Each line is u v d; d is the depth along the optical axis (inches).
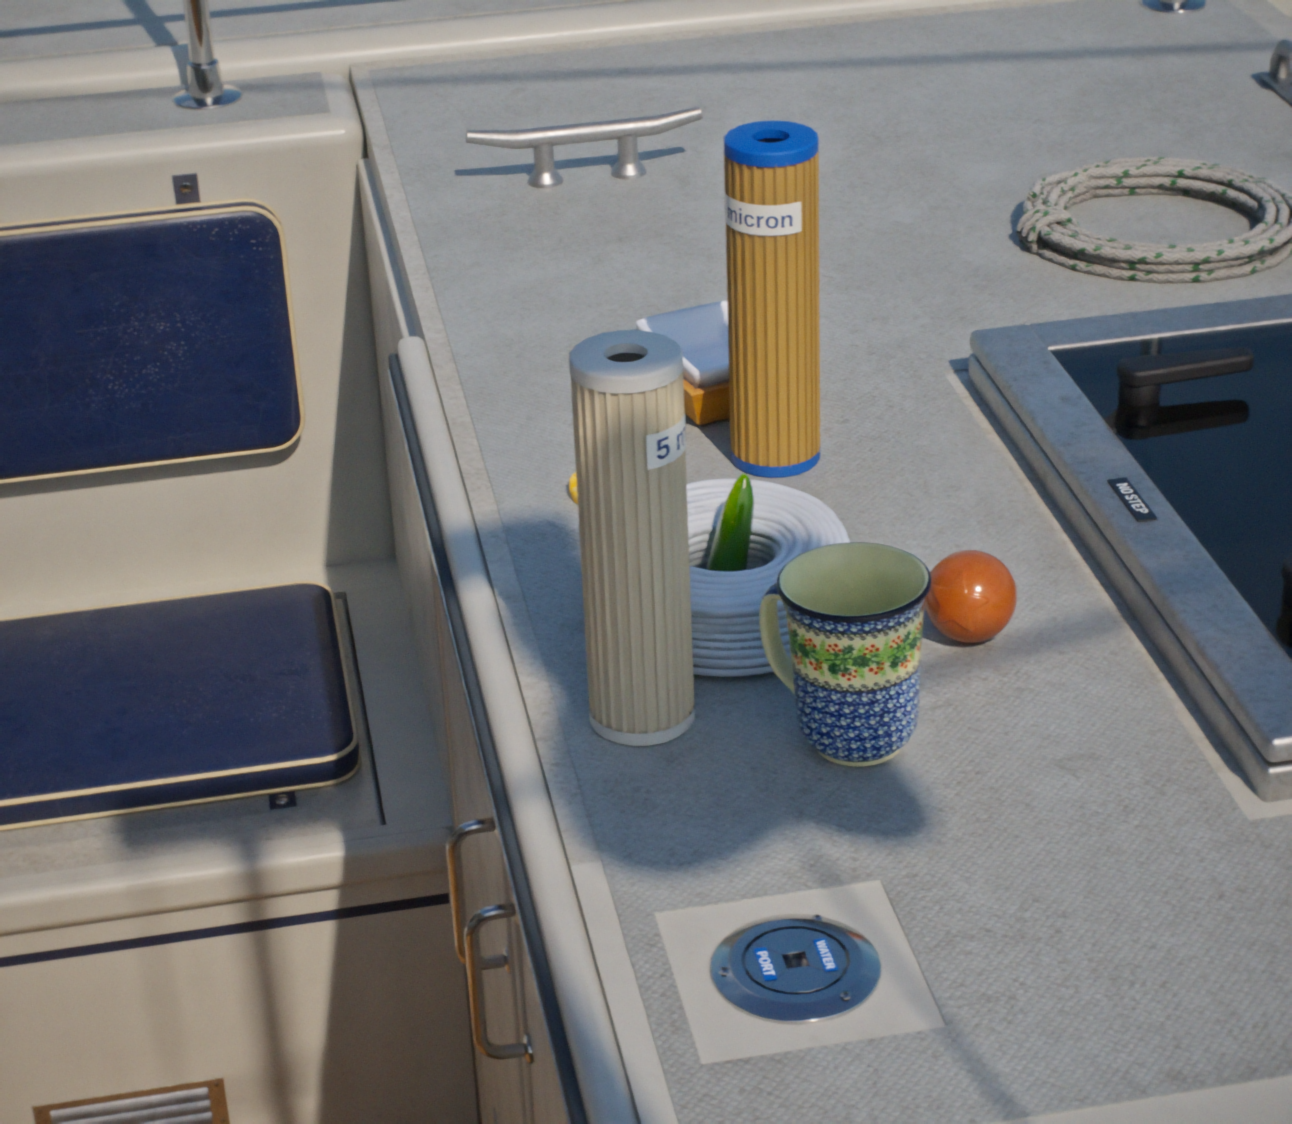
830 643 58.82
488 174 95.71
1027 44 106.19
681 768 61.25
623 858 58.21
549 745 62.41
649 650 60.88
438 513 73.65
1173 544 66.31
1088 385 78.46
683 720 62.45
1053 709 62.83
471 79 105.11
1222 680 60.85
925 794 59.92
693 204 92.33
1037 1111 50.43
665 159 96.34
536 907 57.46
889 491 72.90
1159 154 94.80
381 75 105.99
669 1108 50.99
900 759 61.21
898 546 70.14
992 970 54.24
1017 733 61.98
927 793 59.95
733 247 71.13
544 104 102.15
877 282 85.67
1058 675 64.16
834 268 86.82
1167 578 64.83
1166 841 57.96
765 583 64.41
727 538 66.47
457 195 93.99
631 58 106.62
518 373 80.63
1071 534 70.44
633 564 59.70
